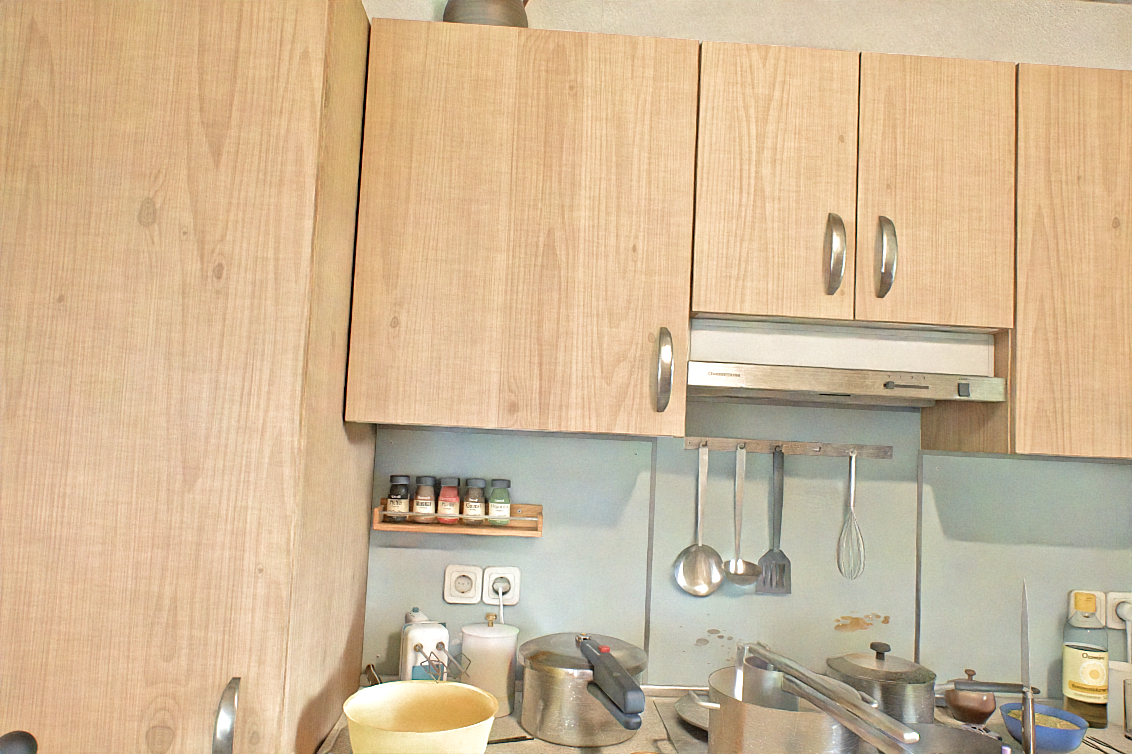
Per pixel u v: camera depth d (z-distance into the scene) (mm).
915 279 1462
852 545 1702
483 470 1743
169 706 1114
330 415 1326
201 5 1183
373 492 1729
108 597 1120
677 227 1448
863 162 1473
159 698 1114
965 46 1870
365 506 1664
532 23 1824
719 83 1470
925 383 1470
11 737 746
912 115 1483
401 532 1726
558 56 1459
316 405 1234
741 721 1235
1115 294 1478
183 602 1124
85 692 1110
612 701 1314
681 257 1444
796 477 1774
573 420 1415
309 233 1168
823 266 1456
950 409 1675
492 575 1715
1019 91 1496
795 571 1760
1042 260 1476
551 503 1745
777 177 1463
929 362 1514
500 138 1443
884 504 1779
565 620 1729
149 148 1165
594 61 1461
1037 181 1486
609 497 1752
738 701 1240
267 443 1144
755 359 1499
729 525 1760
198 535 1131
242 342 1152
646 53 1467
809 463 1778
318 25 1189
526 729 1467
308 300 1167
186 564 1128
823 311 1450
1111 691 1684
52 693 1108
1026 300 1469
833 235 1423
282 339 1155
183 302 1152
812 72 1480
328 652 1399
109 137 1163
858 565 1767
